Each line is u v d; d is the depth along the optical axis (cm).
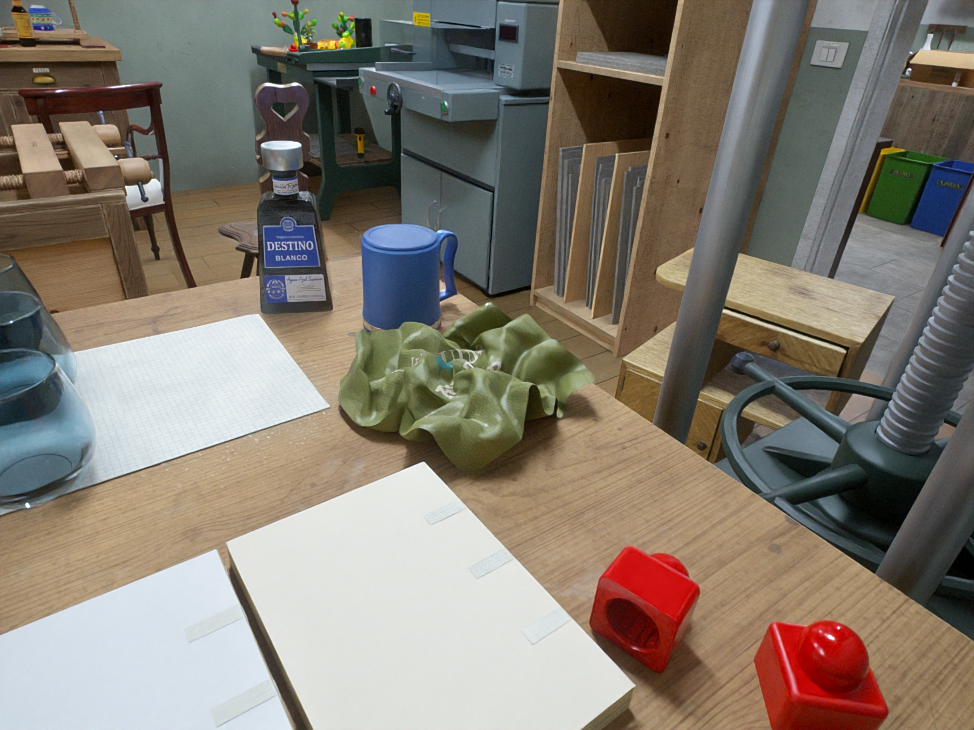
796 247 248.6
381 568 37.5
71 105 217.4
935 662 36.2
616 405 57.4
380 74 269.4
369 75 277.8
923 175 406.8
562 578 40.0
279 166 61.9
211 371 58.5
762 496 77.8
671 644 33.0
